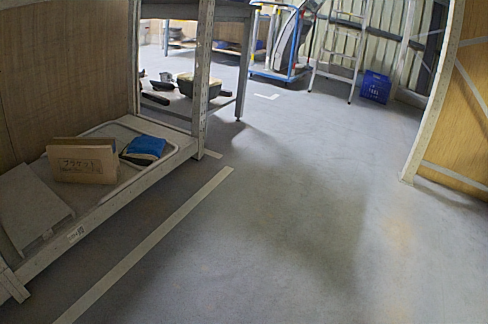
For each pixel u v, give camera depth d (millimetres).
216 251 959
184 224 1058
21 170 902
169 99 1737
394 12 2948
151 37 4853
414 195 1387
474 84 1130
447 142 1396
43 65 970
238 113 1935
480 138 1241
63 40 1020
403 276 878
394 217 1204
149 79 2111
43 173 972
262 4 2778
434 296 769
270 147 1691
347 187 1401
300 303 789
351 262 953
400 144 2012
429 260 944
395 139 2088
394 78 3129
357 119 2361
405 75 3260
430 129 1297
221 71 3239
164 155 1223
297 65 3582
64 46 1041
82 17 1062
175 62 3501
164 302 741
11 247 611
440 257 954
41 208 754
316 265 937
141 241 945
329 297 810
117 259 850
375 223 1161
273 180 1391
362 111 2600
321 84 3309
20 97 907
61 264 763
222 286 828
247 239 1029
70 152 891
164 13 1306
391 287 835
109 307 677
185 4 1228
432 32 2594
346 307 771
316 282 868
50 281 687
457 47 1019
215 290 811
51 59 1000
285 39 2732
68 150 885
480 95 1065
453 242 1035
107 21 1219
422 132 1331
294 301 795
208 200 1204
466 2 922
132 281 785
